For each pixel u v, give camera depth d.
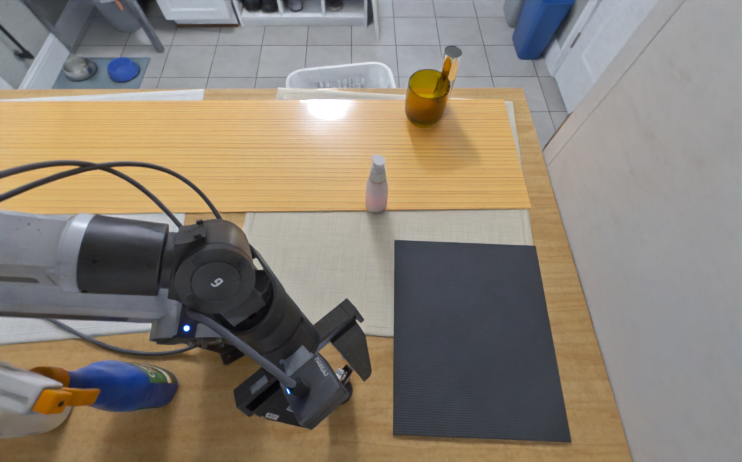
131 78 2.128
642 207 0.421
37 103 0.677
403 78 2.183
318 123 0.667
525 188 0.610
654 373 0.407
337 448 0.439
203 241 0.253
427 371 0.476
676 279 0.377
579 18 1.912
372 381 0.473
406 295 0.522
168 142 0.641
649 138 0.410
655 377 0.406
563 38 2.092
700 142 0.348
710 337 0.341
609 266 0.479
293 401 0.272
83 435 0.441
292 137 0.651
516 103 0.701
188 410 0.455
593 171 0.509
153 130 0.653
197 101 0.686
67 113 0.667
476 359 0.484
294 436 0.444
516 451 0.441
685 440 0.369
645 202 0.417
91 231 0.226
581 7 1.919
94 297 0.305
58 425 0.441
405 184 0.609
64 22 2.202
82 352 0.483
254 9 2.295
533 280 0.535
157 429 0.445
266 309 0.289
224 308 0.267
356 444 0.441
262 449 0.437
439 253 0.552
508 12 2.404
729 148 0.321
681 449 0.374
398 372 0.475
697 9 0.349
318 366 0.286
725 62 0.323
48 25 2.064
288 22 2.367
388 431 0.448
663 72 0.389
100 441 0.438
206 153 0.632
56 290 0.290
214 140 0.645
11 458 0.429
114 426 0.445
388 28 2.391
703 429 0.349
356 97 0.701
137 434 0.442
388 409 0.459
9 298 0.270
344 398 0.280
